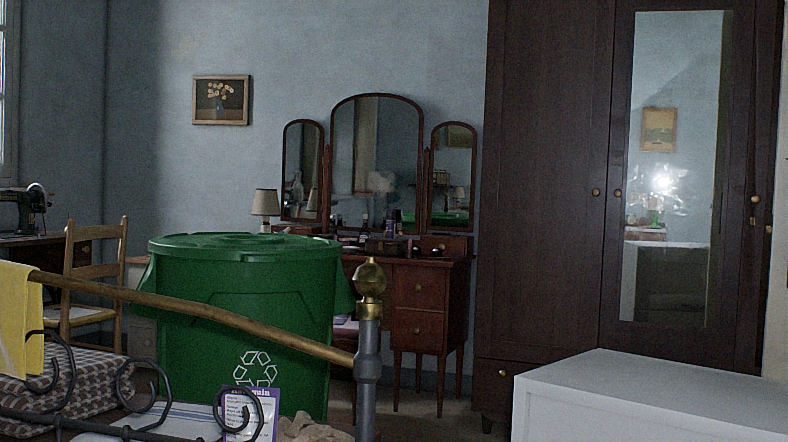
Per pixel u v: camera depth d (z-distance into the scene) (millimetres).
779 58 2921
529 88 3224
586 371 1458
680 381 1407
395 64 4035
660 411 1235
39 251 3881
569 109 3176
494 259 3292
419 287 3543
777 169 1866
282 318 2594
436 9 3954
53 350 1826
